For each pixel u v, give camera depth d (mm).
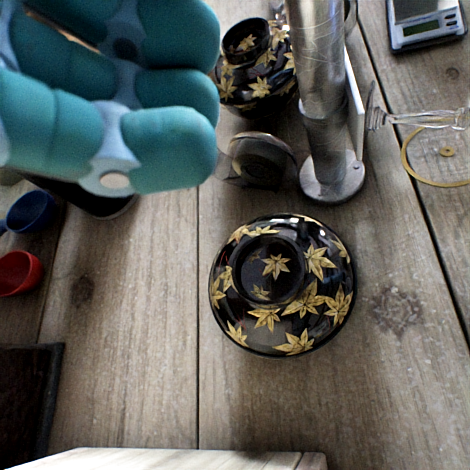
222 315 229
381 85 342
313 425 243
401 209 282
